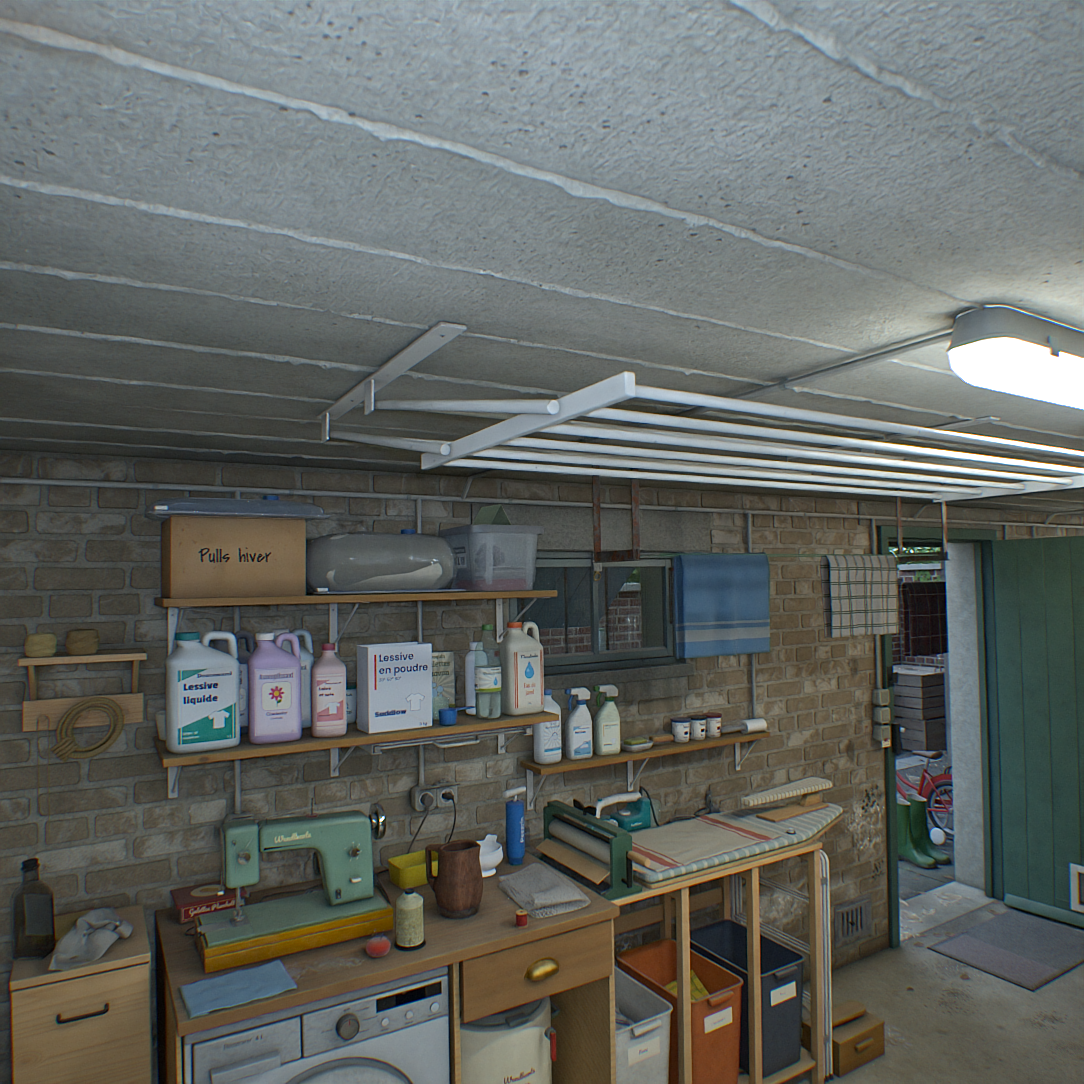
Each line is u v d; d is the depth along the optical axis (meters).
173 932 1.957
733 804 3.202
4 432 1.765
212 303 0.997
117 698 2.072
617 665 2.994
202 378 1.353
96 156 0.640
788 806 2.949
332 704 2.068
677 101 0.587
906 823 4.788
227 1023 1.584
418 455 2.217
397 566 2.188
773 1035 2.588
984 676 4.250
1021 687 4.048
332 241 0.818
